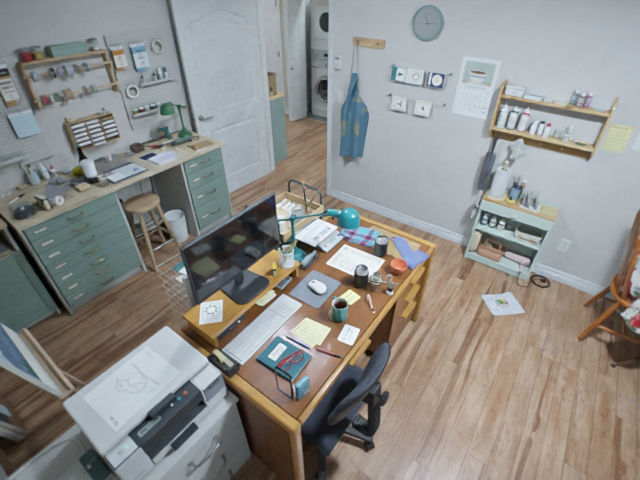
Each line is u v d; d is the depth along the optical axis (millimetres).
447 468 1844
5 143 2375
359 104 3284
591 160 2448
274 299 1830
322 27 5497
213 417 1412
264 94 4044
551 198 2732
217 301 1689
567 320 2657
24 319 2459
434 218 3464
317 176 4539
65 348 2420
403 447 1931
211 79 3398
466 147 2938
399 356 2404
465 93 2730
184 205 3301
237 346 1577
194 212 3283
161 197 3519
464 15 2478
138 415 1216
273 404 1380
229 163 3981
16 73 2304
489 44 2476
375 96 3201
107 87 2807
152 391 1289
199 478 1477
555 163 2596
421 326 2612
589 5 2059
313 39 5735
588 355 2404
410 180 3416
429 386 2226
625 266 2175
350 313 1758
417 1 2612
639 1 1921
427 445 1939
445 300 2823
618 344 2475
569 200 2660
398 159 3381
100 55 2681
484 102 2680
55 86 2515
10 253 2273
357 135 3423
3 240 2386
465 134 2890
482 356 2404
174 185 3227
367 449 1894
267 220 1718
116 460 1124
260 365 1519
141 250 3304
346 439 1965
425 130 3079
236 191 4214
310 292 1867
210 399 1395
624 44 2051
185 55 3098
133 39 2812
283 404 1380
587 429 1998
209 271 1512
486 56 2525
